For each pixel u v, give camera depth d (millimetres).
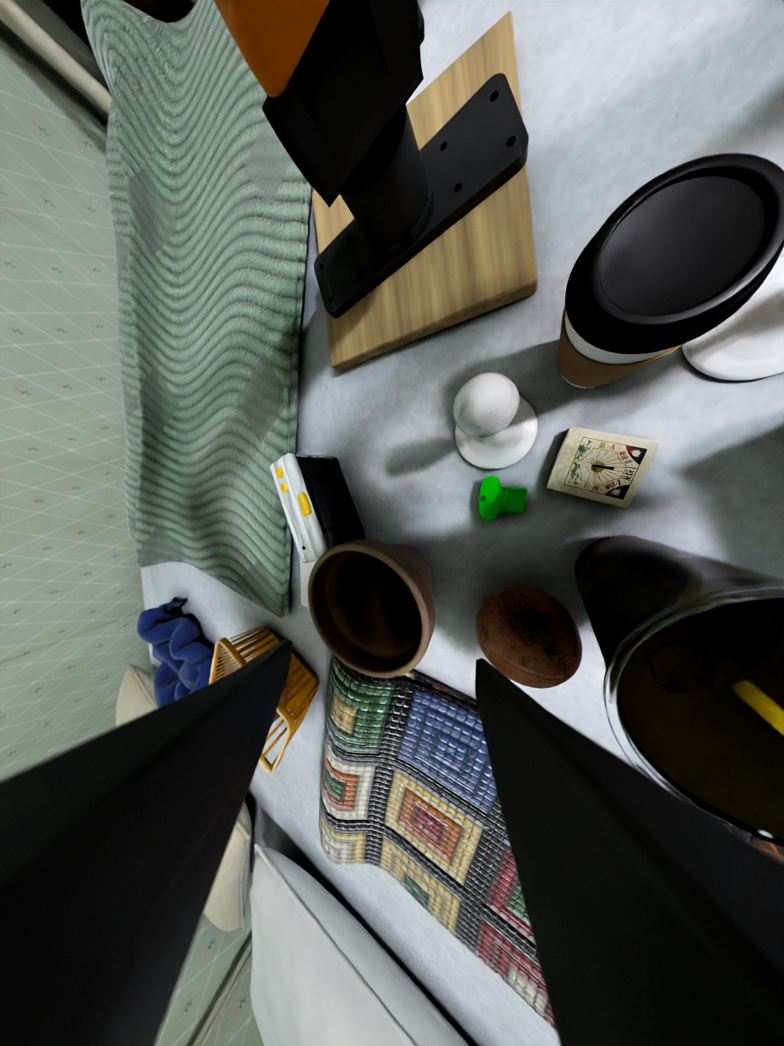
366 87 111
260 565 373
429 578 230
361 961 346
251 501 364
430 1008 323
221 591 491
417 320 223
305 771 425
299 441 335
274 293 296
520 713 56
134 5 431
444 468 244
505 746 60
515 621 170
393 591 280
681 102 142
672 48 141
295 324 293
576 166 170
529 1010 264
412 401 252
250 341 328
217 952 554
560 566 205
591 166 166
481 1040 304
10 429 523
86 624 705
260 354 320
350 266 238
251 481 359
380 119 125
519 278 181
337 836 313
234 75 292
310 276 296
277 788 492
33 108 456
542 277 189
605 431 180
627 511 179
